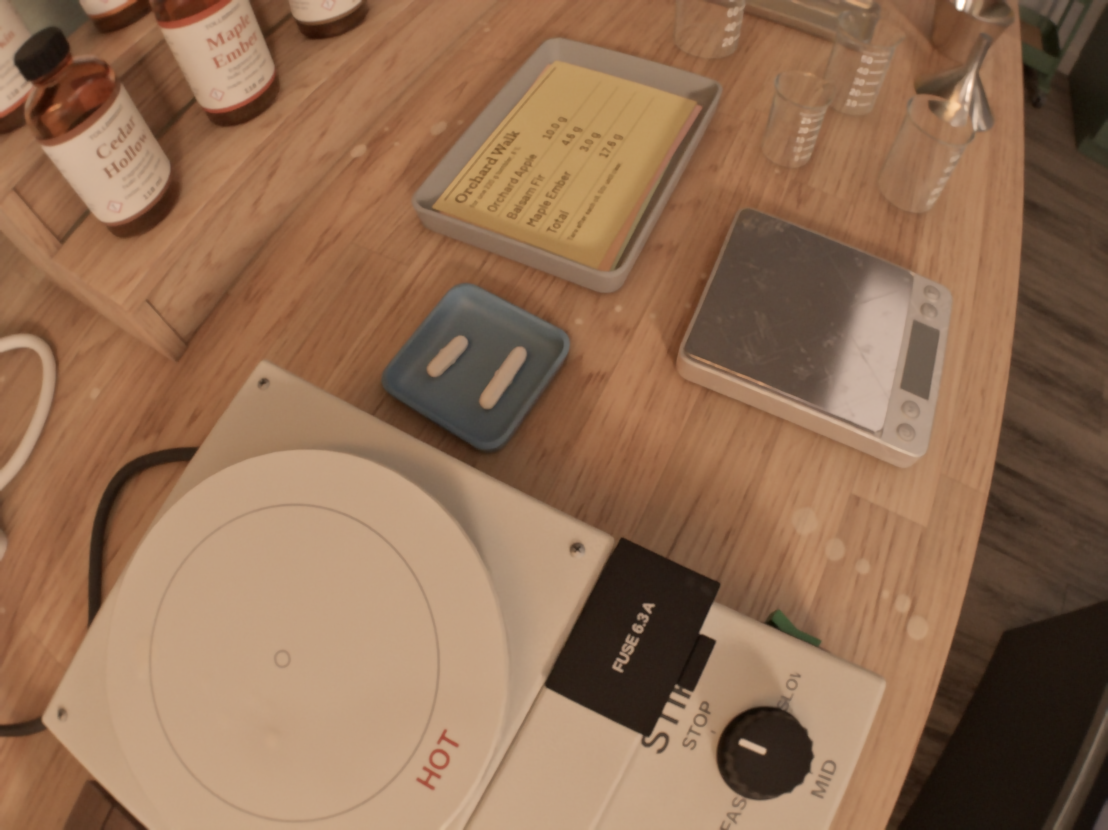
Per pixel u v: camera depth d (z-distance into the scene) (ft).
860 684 0.667
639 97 1.299
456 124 1.315
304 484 0.657
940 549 0.887
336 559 0.622
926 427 0.916
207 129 1.083
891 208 1.179
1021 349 4.339
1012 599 3.545
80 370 1.094
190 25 0.865
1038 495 3.833
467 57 1.424
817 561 0.894
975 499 0.917
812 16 1.469
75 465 1.006
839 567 0.888
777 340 0.984
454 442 1.000
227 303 1.139
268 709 0.557
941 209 1.178
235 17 0.909
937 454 0.954
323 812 0.514
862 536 0.906
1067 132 5.477
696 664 0.618
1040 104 5.517
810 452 0.968
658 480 0.960
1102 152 5.152
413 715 0.555
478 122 1.219
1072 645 2.616
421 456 0.737
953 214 1.172
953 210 1.177
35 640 0.865
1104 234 4.846
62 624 0.879
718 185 1.210
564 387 1.033
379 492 0.651
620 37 1.439
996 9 1.327
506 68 1.396
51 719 0.600
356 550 0.625
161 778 0.522
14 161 0.822
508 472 0.976
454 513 0.707
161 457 0.981
